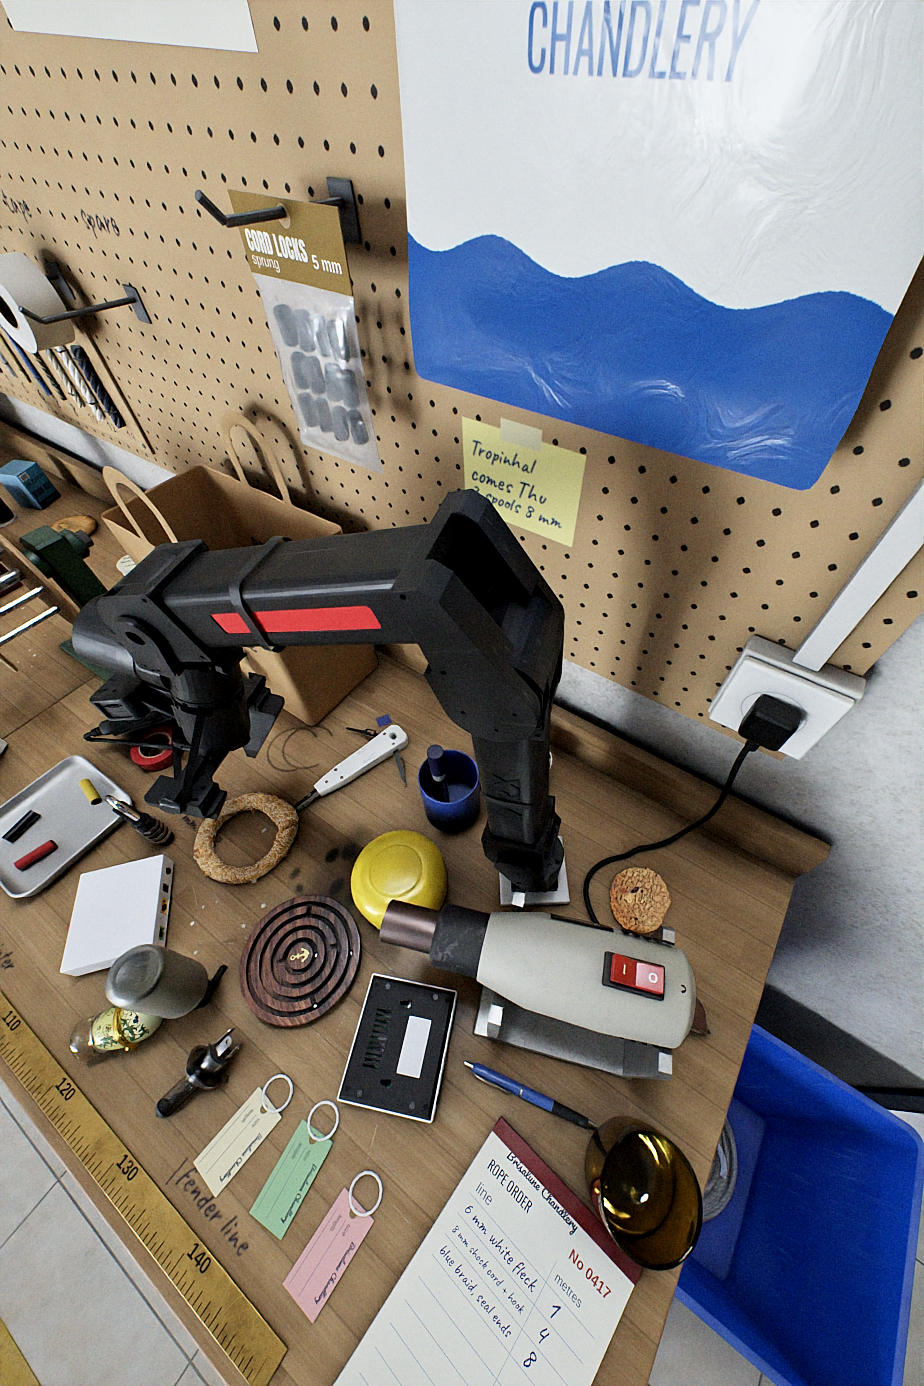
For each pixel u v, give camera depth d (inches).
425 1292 15.64
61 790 26.03
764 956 21.57
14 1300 38.54
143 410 28.89
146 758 26.49
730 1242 40.25
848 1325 28.51
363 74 12.07
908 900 22.12
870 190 7.50
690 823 25.15
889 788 18.62
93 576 28.21
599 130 8.57
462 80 9.20
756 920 22.43
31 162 20.36
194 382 24.31
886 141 7.12
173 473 33.99
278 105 13.62
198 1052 18.99
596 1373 14.90
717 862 23.99
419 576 8.92
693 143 8.05
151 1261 16.23
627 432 12.18
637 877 23.16
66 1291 38.82
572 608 20.36
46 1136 18.06
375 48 11.60
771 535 14.04
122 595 12.38
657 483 14.86
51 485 41.55
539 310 11.33
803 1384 26.85
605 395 11.89
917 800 18.28
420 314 13.11
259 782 26.49
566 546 18.37
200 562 12.85
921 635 14.38
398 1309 15.43
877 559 12.42
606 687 23.79
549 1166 17.59
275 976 20.84
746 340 9.60
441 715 29.07
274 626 11.91
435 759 21.18
